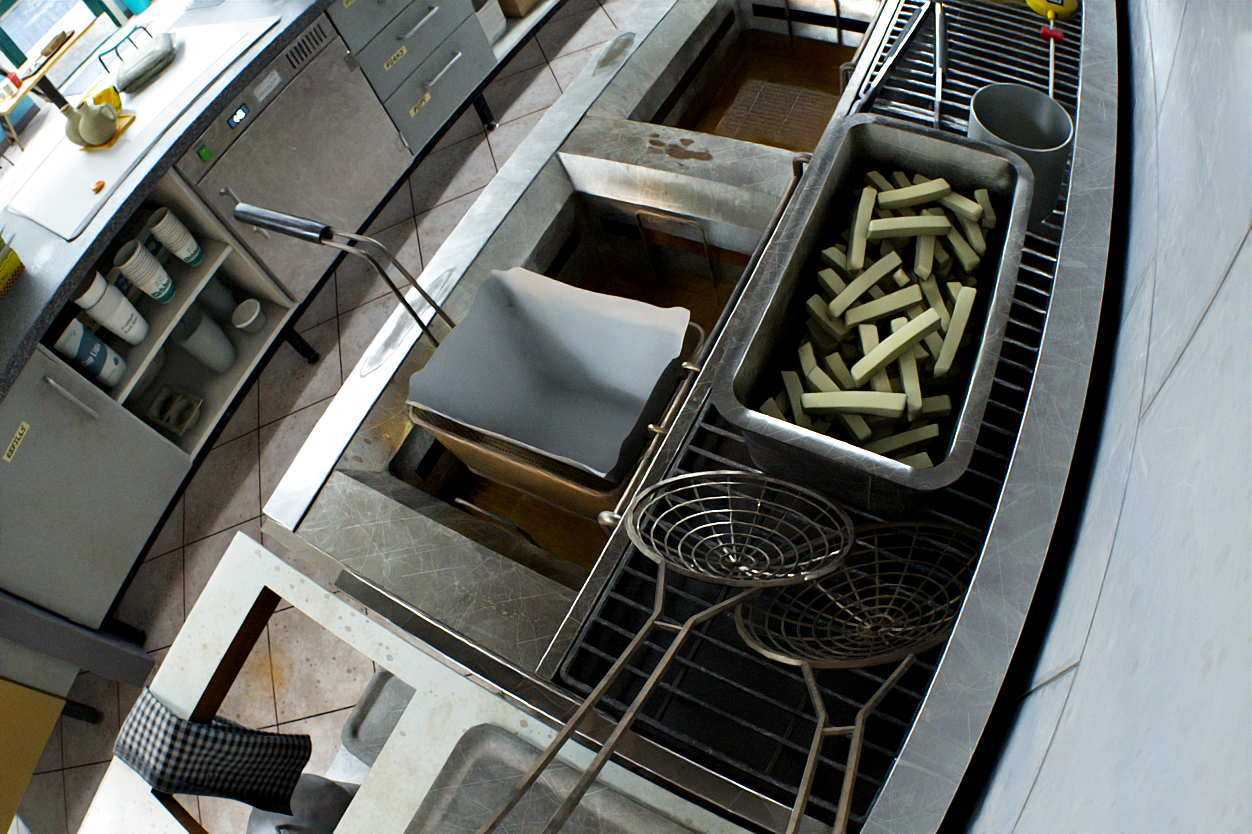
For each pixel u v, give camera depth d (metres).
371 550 0.836
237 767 0.854
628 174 0.993
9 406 1.398
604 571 0.578
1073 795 0.160
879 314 0.524
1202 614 0.123
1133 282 0.309
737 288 0.724
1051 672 0.247
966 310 0.500
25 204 1.720
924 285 0.534
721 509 0.592
